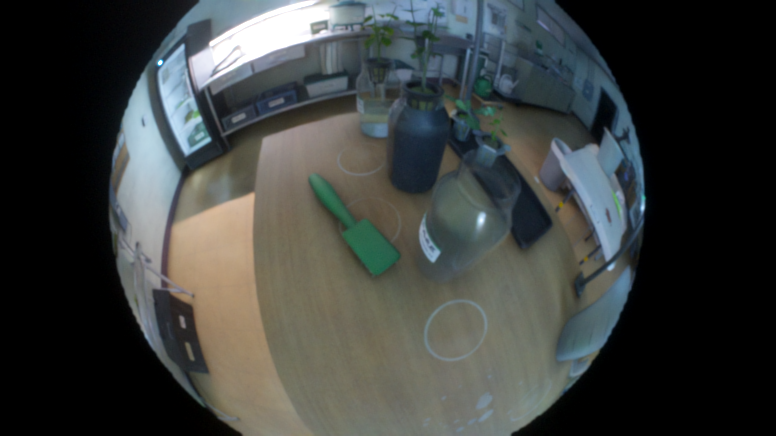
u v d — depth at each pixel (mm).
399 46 1958
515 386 127
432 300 246
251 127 1966
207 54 928
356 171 378
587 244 1001
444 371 180
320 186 319
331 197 308
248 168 1548
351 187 357
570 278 224
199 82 978
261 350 740
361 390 168
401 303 246
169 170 1202
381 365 193
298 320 228
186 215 1254
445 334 215
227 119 1474
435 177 332
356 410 144
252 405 417
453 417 118
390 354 203
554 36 1376
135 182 520
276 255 283
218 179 1496
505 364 165
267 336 206
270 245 292
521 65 1913
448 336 213
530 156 1643
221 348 665
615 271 625
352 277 268
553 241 279
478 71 1998
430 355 199
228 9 624
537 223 301
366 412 142
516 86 2284
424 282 262
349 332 222
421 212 327
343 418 131
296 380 168
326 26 1339
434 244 195
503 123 1972
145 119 503
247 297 929
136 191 544
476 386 153
